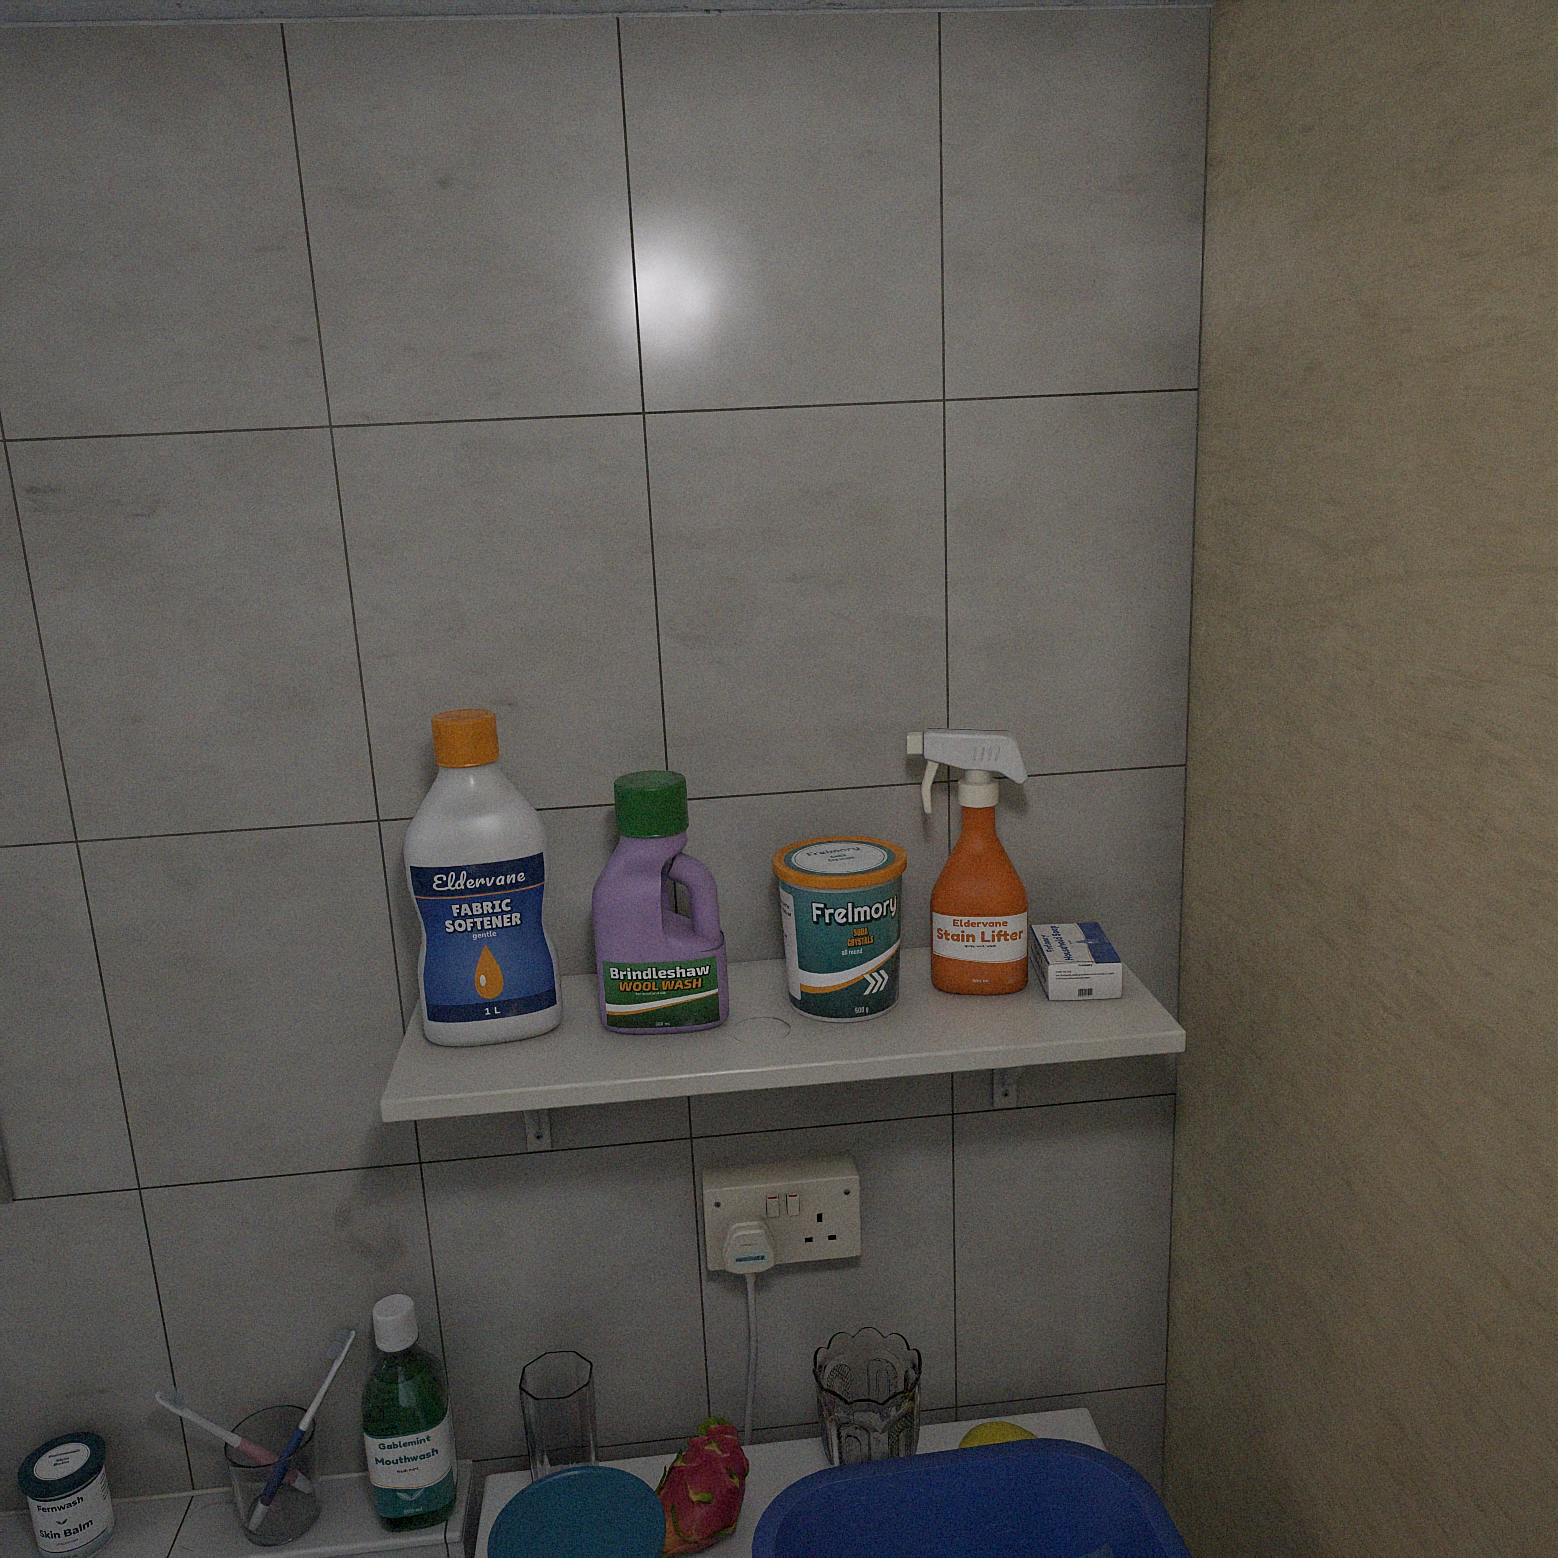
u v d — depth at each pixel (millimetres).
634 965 1085
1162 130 1109
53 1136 1220
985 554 1180
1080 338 1143
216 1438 1313
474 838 1054
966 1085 1304
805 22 1062
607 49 1052
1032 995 1148
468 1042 1092
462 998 1082
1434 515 830
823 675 1191
